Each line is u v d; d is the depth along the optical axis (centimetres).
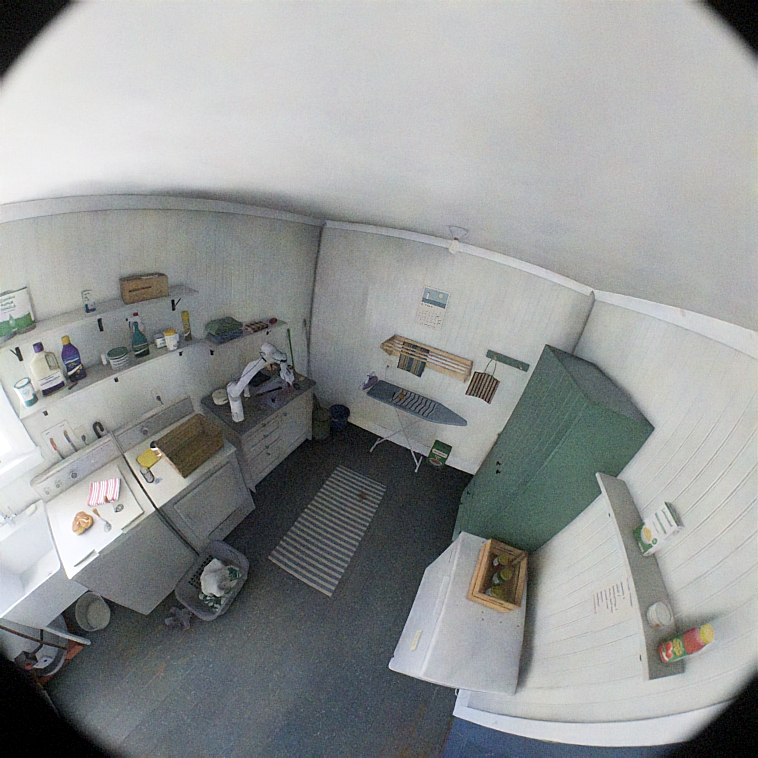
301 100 23.5
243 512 169.8
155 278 96.5
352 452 284.6
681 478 47.4
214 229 137.2
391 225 192.3
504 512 121.8
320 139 38.8
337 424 306.5
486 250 190.9
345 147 42.6
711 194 9.9
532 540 121.4
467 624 78.9
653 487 60.1
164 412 133.9
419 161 45.0
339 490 231.3
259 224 172.7
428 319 240.7
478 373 231.2
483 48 10.3
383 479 257.3
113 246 76.5
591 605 55.1
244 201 131.8
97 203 56.4
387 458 287.6
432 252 215.5
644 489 64.7
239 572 130.7
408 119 27.6
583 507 99.5
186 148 35.6
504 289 202.1
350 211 148.4
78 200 45.4
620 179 21.2
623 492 72.7
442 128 28.4
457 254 207.4
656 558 40.9
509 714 36.7
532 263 172.9
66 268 54.4
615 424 80.7
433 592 115.3
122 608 60.0
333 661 90.8
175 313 133.6
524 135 23.1
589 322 173.0
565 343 194.4
